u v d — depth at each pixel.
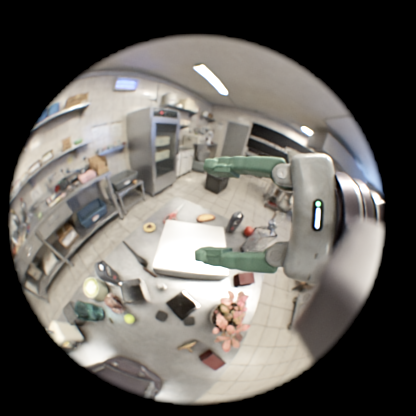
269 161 0.074
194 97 2.070
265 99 1.233
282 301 0.990
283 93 0.637
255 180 3.935
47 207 0.465
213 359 0.150
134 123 1.205
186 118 2.482
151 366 0.114
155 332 0.234
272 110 1.686
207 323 0.285
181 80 1.108
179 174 2.902
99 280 0.283
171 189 2.511
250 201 2.647
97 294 0.229
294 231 0.052
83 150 0.879
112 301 0.243
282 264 0.062
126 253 0.435
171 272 0.361
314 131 1.250
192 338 0.237
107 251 1.227
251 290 0.388
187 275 0.372
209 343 0.224
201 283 0.400
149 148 1.437
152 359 0.143
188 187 2.670
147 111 1.005
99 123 0.835
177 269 0.357
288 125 2.182
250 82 0.766
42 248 0.524
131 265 0.402
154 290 0.352
